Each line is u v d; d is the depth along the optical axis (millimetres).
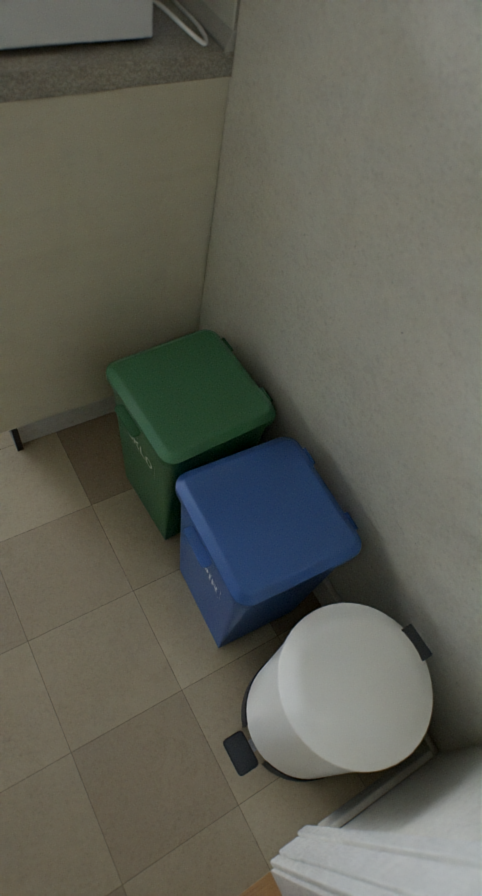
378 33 670
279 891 1070
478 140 610
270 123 906
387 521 1032
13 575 1309
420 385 829
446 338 753
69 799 1099
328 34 736
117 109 898
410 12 624
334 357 990
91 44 854
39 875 1031
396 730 864
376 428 959
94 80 842
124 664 1245
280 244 1006
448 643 1003
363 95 723
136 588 1338
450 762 1038
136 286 1227
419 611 1047
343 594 1293
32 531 1371
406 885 583
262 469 1047
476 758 958
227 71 936
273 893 1067
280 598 1073
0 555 1328
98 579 1335
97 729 1170
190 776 1151
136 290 1237
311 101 808
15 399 1315
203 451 1061
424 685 914
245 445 1182
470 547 861
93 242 1078
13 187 913
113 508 1436
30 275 1065
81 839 1069
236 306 1237
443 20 595
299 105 832
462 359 742
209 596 1153
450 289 717
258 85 897
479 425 758
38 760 1125
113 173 984
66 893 1024
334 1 708
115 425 1567
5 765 1112
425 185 691
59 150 903
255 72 892
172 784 1139
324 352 1011
